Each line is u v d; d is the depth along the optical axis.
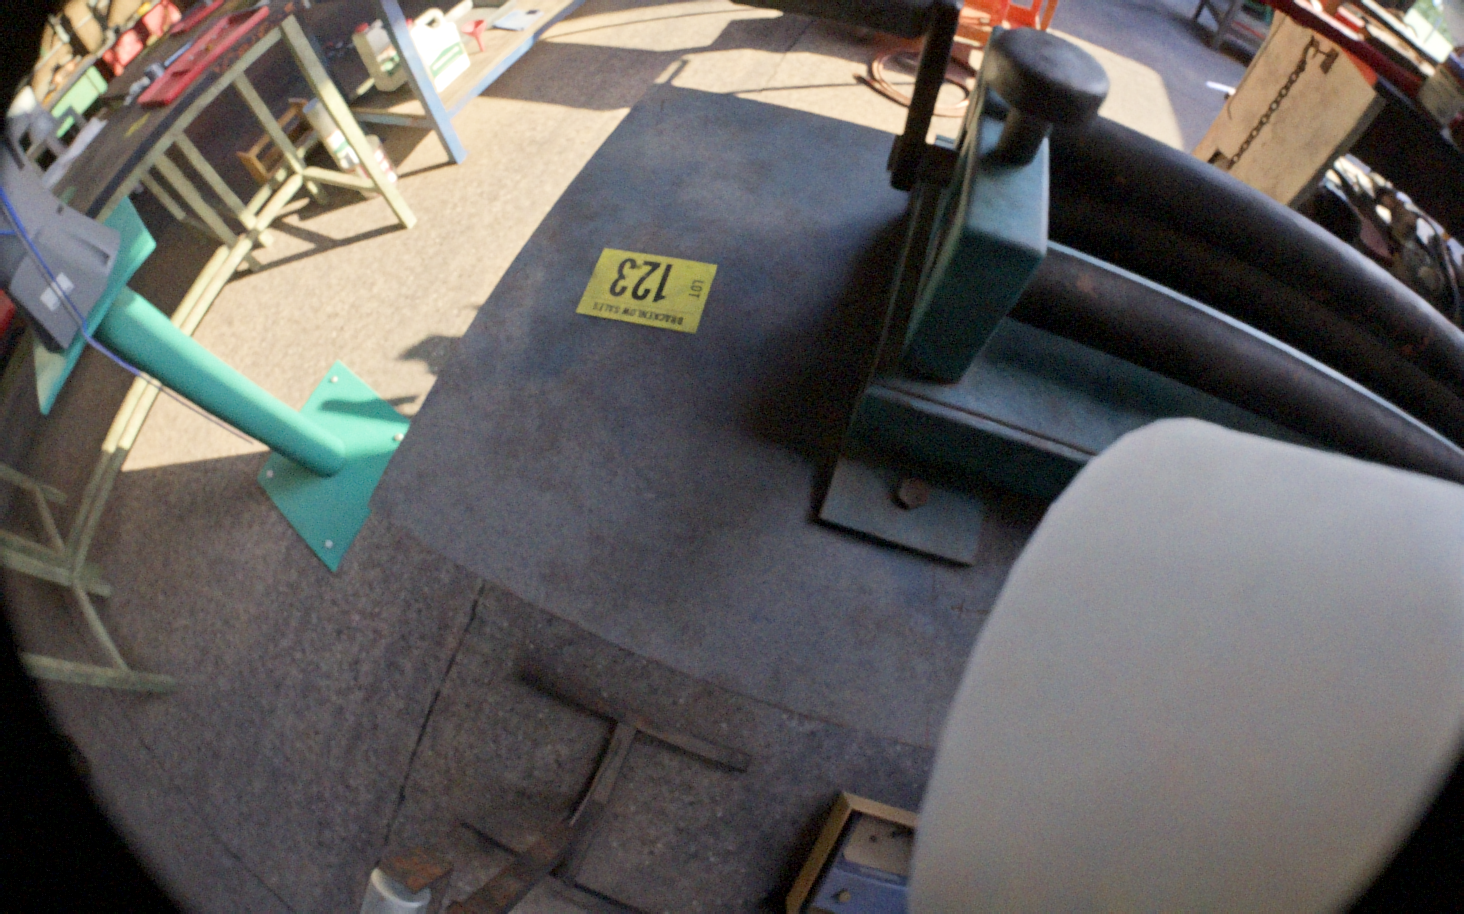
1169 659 0.056
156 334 0.588
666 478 0.272
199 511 1.067
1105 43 2.207
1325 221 0.861
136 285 1.486
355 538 1.082
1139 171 0.183
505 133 1.735
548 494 0.266
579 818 0.727
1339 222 0.887
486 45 1.679
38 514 0.944
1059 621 0.073
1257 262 0.184
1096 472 0.095
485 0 1.842
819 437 0.283
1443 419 0.173
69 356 0.379
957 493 0.259
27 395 1.195
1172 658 0.056
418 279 1.435
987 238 0.149
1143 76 2.081
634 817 0.845
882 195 0.363
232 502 1.092
